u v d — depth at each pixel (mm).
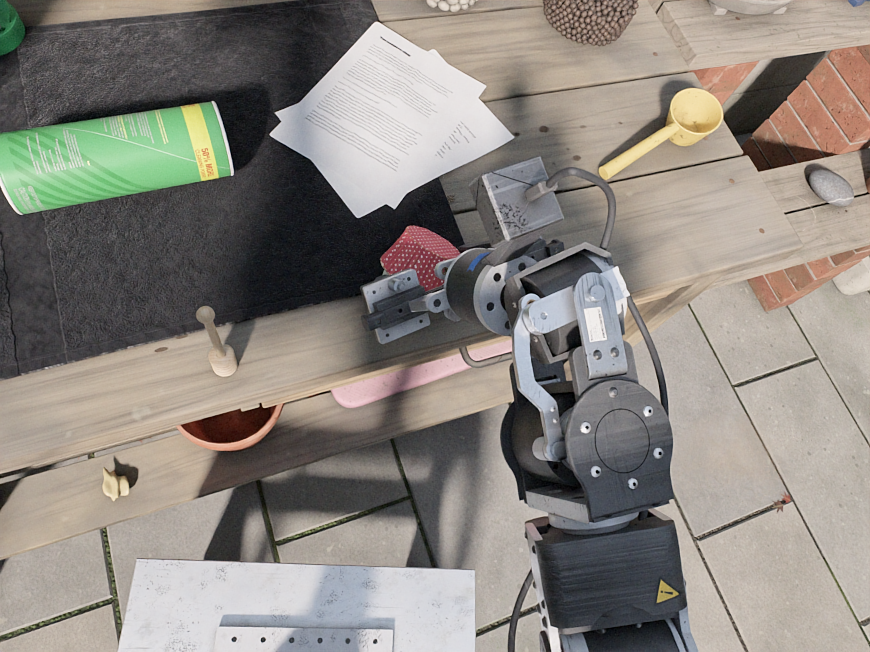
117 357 515
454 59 721
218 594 792
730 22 907
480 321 422
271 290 558
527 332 341
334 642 786
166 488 991
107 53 627
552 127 708
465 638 825
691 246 676
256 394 526
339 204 607
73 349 505
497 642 1269
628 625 356
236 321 542
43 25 626
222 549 1243
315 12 702
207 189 586
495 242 372
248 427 1047
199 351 529
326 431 1074
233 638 776
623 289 353
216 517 1264
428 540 1326
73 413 491
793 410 1623
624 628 354
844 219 1342
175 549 1227
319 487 1326
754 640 1367
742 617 1383
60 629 1142
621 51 781
